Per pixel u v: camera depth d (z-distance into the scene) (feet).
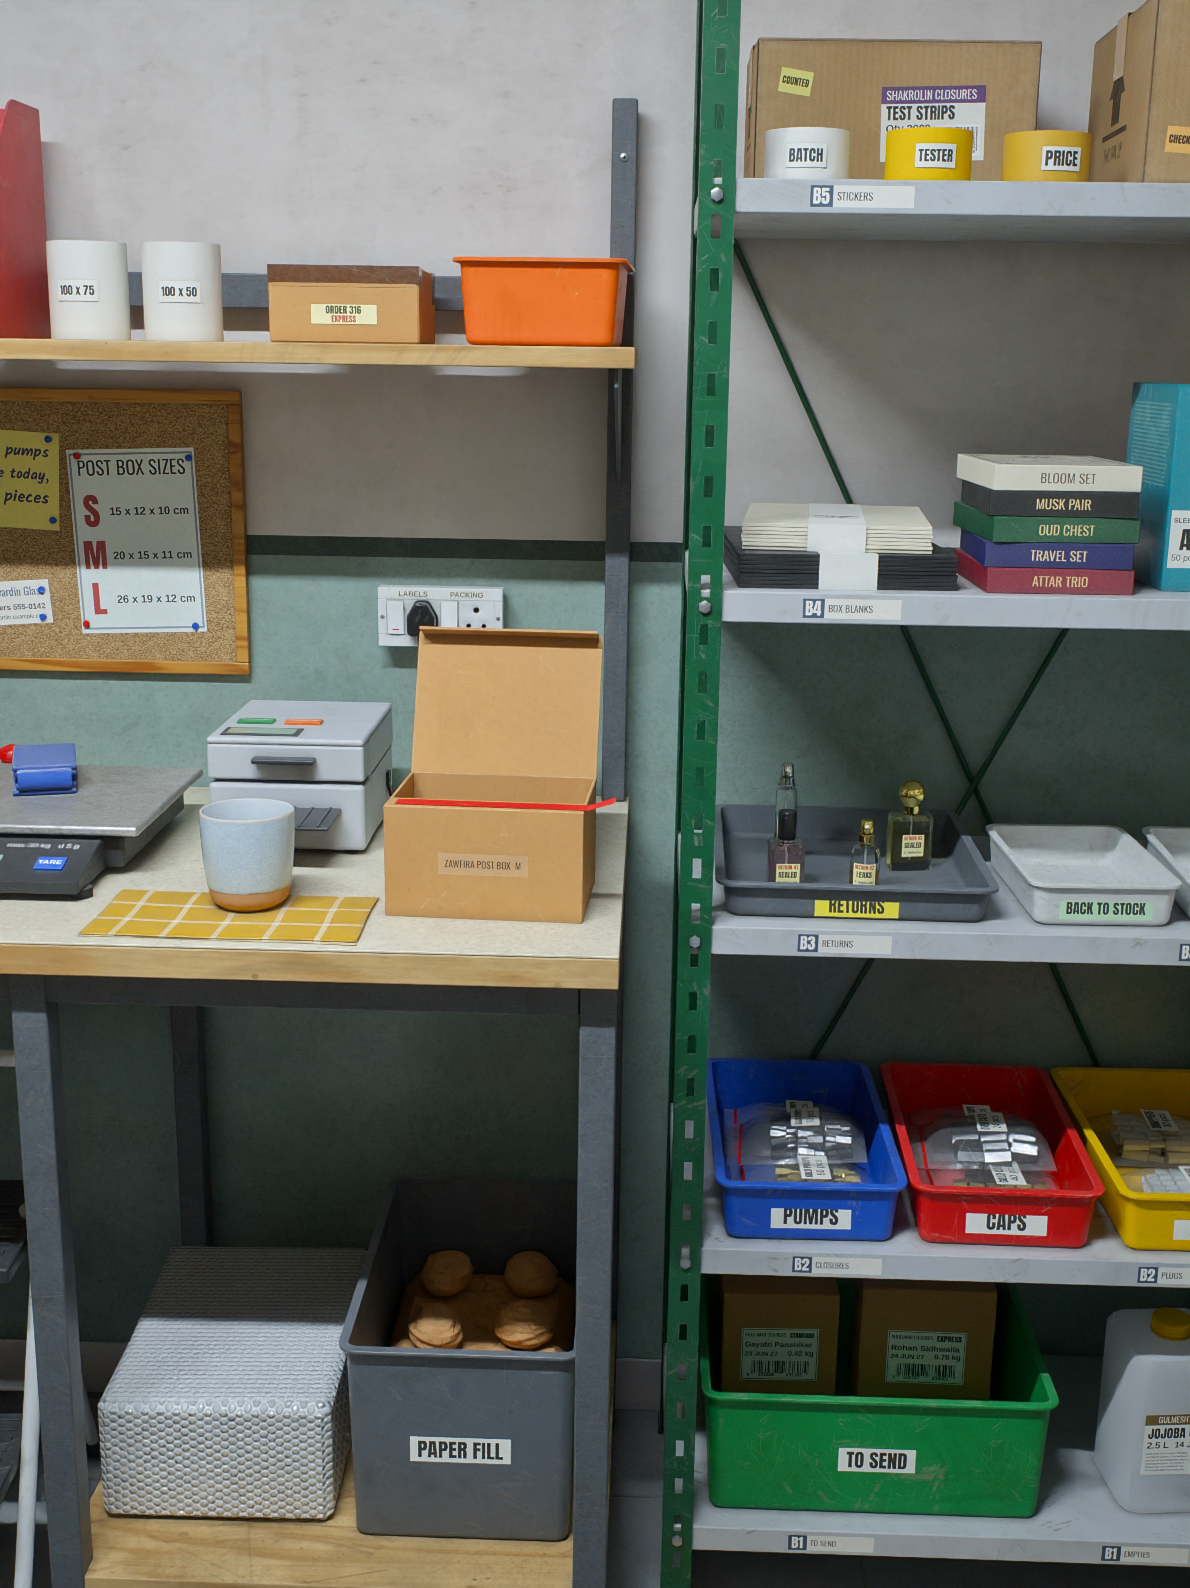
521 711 6.196
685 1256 6.488
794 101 6.123
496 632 6.189
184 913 5.785
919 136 5.636
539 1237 7.510
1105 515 5.872
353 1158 7.935
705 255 5.620
